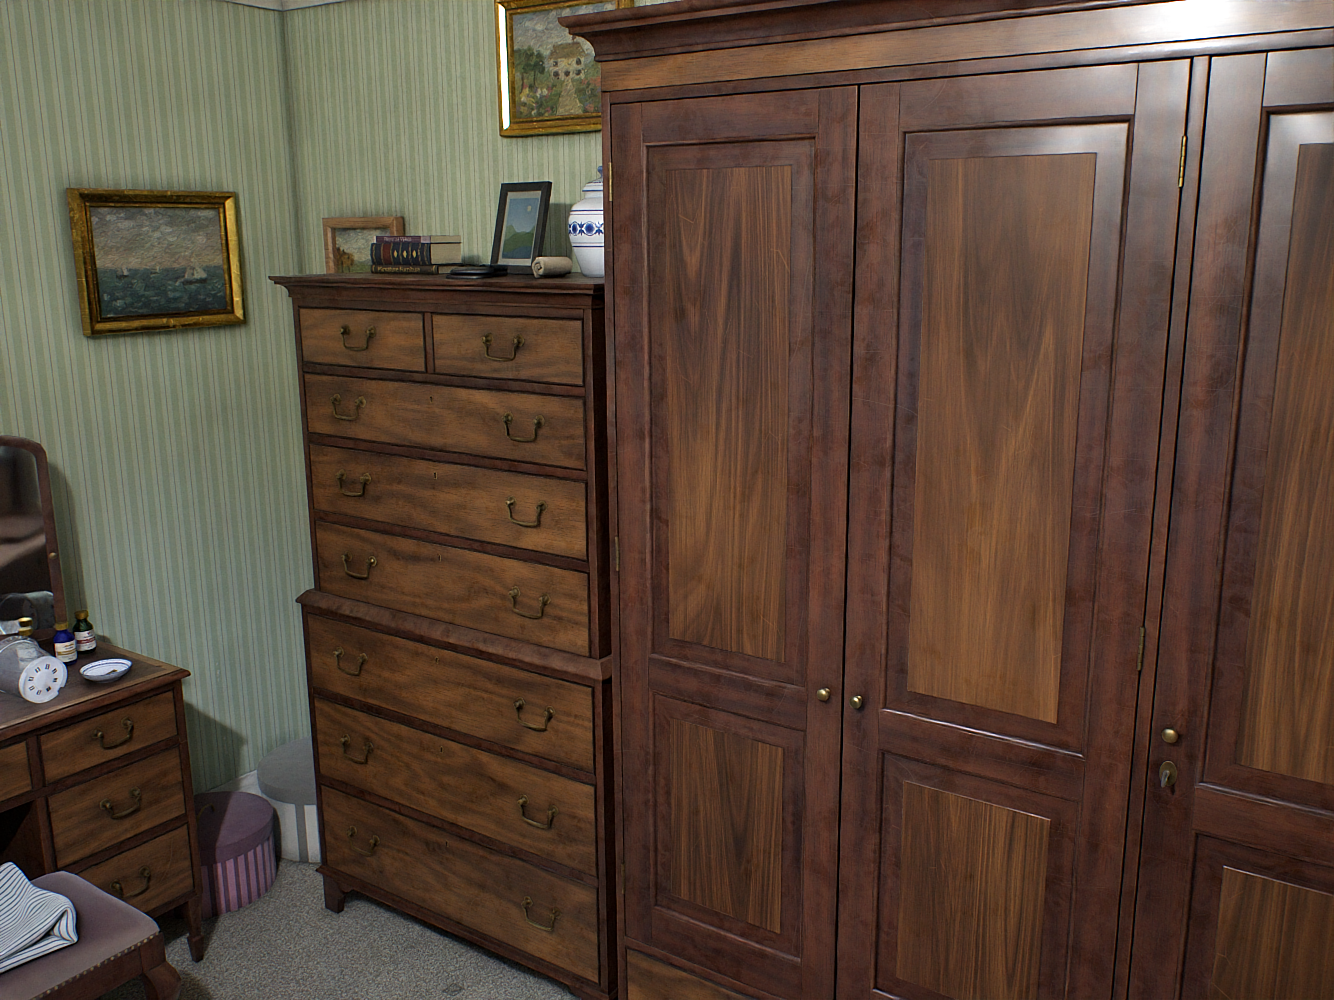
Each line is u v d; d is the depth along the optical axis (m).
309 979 2.853
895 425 1.861
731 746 2.157
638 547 2.189
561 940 2.654
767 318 1.949
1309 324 1.506
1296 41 1.454
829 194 1.842
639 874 2.343
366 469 2.767
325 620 2.921
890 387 1.846
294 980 2.850
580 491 2.408
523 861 2.672
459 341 2.521
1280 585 1.583
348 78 3.269
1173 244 1.576
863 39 1.765
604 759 2.483
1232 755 1.661
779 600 2.039
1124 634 1.711
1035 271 1.688
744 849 2.185
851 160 1.811
